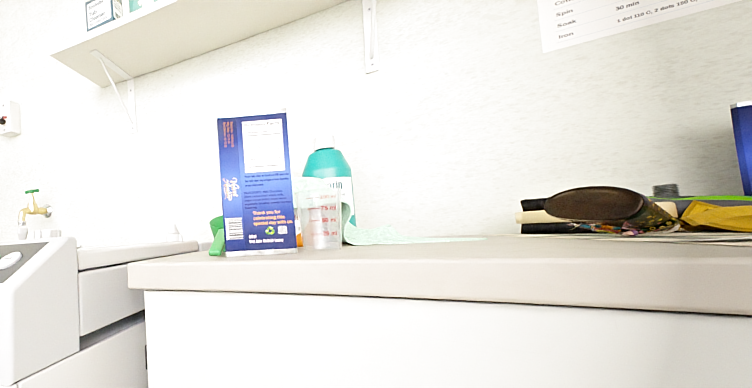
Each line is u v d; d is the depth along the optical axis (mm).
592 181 605
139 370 457
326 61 792
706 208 472
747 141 502
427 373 253
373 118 744
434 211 692
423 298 260
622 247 269
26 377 304
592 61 611
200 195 928
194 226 934
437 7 705
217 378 325
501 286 227
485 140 663
